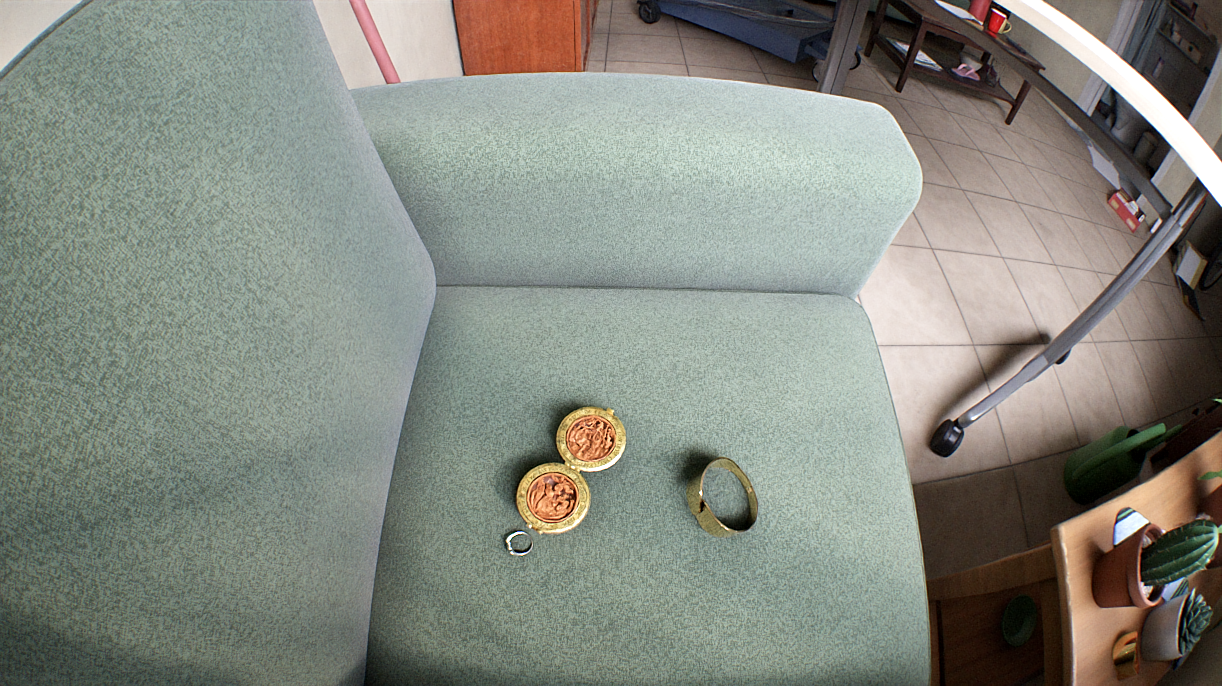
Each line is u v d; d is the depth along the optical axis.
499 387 0.415
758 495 0.353
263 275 0.208
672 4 1.877
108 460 0.097
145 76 0.112
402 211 0.395
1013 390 0.710
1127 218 1.385
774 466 0.369
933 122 1.629
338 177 0.285
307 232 0.249
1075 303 1.053
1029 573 0.316
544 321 0.468
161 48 0.117
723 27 1.781
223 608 0.140
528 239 0.463
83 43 0.071
